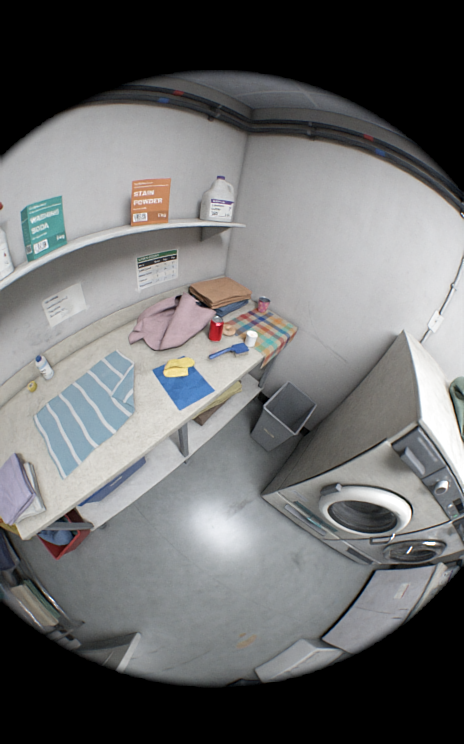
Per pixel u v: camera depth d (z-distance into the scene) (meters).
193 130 0.303
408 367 0.424
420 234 0.278
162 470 1.144
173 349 0.898
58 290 0.571
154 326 0.890
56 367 0.740
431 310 0.445
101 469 0.511
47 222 0.269
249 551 0.979
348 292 0.804
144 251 0.785
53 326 0.649
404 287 0.527
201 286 1.106
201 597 0.681
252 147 0.496
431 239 0.237
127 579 0.690
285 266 0.995
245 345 0.923
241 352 0.896
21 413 0.545
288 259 0.952
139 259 0.798
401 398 0.391
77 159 0.177
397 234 0.391
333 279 0.829
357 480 0.490
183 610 0.571
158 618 0.470
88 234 0.509
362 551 0.639
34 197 0.185
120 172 0.364
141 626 0.359
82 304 0.718
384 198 0.304
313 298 0.990
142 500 1.157
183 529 1.062
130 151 0.289
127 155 0.302
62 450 0.509
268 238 0.946
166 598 0.637
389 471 0.368
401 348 0.550
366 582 0.543
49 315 0.601
